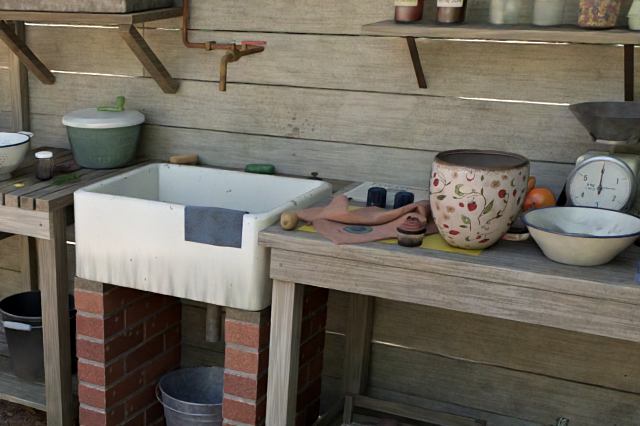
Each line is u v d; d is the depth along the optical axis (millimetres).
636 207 2608
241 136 3164
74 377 3433
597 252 2182
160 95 3274
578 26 2488
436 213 2340
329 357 3271
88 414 3169
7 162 3073
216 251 2678
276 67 3017
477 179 2232
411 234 2373
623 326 2144
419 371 3112
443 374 3072
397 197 2656
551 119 2647
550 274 2190
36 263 3825
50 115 3552
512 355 2932
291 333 2629
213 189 3099
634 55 2488
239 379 2797
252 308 2684
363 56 2861
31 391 3339
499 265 2255
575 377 2853
